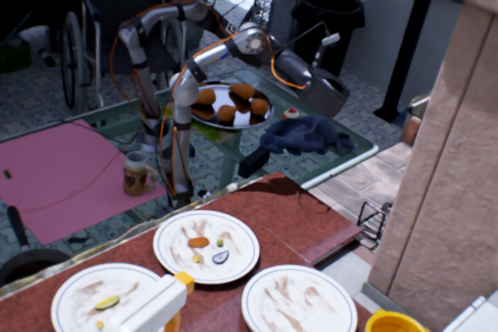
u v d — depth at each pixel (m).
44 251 1.705
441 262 1.390
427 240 1.400
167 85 4.062
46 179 2.005
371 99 4.514
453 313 1.409
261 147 2.236
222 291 1.476
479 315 1.211
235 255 1.572
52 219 1.856
